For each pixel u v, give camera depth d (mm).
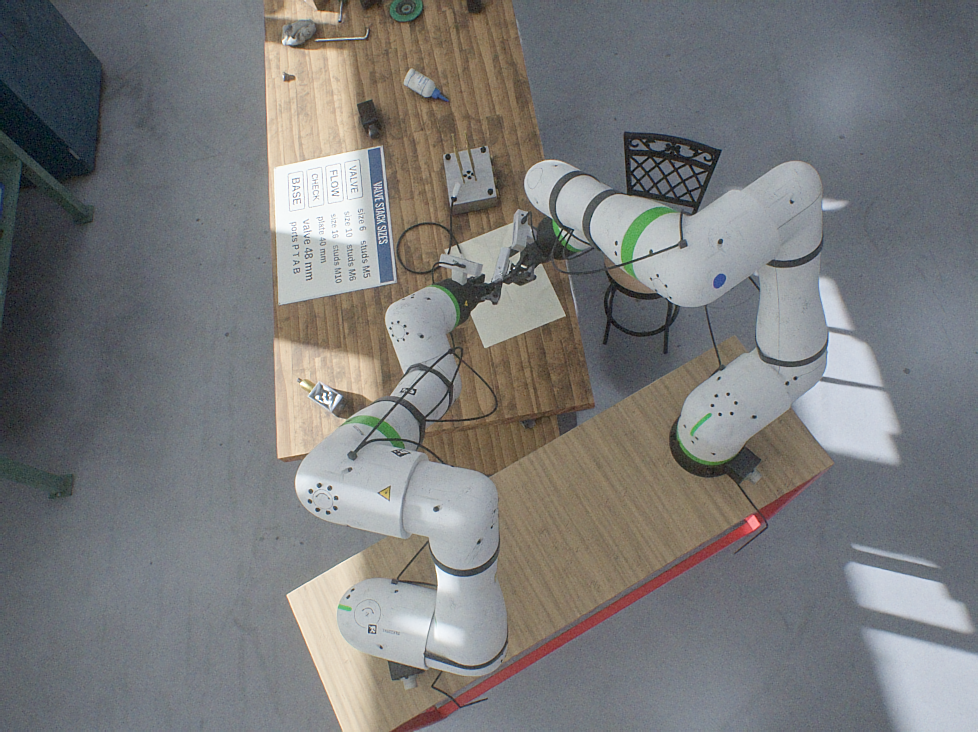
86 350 2953
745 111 2963
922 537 2307
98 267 3094
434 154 2018
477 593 1143
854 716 2156
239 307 2934
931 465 2381
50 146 3084
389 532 1042
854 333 2573
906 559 2290
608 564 1541
